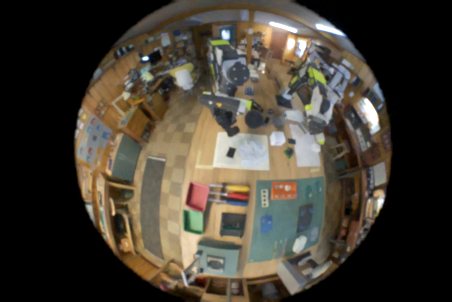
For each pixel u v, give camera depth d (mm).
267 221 355
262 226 345
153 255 549
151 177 1260
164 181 1256
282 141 471
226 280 443
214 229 348
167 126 1694
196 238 317
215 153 502
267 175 456
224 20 1489
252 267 231
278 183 432
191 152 505
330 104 192
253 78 815
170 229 931
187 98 2041
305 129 562
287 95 585
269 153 503
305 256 195
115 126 857
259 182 441
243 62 207
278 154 501
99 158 465
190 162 482
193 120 1729
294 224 336
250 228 349
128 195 912
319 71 209
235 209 392
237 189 390
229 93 283
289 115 623
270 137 533
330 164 1344
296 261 197
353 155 970
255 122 485
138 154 1401
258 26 1737
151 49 900
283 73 666
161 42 1022
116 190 802
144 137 1400
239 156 496
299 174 451
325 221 878
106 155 663
